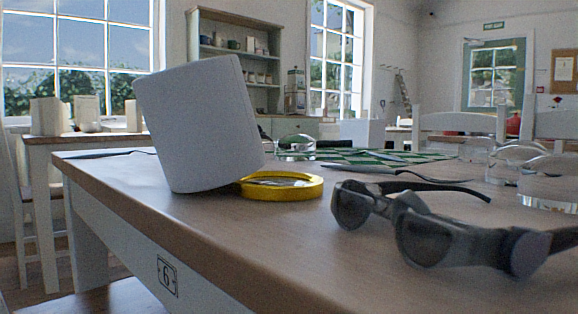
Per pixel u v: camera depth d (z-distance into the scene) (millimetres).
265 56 3180
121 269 1826
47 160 1441
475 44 4748
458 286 143
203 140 296
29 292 1504
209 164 302
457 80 5033
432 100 5380
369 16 4569
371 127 2113
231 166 309
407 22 5162
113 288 716
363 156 681
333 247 190
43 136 1461
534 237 136
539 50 4173
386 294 138
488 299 131
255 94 3388
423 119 1426
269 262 169
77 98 1956
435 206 285
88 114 2010
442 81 5228
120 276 1742
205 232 213
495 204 292
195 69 282
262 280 164
